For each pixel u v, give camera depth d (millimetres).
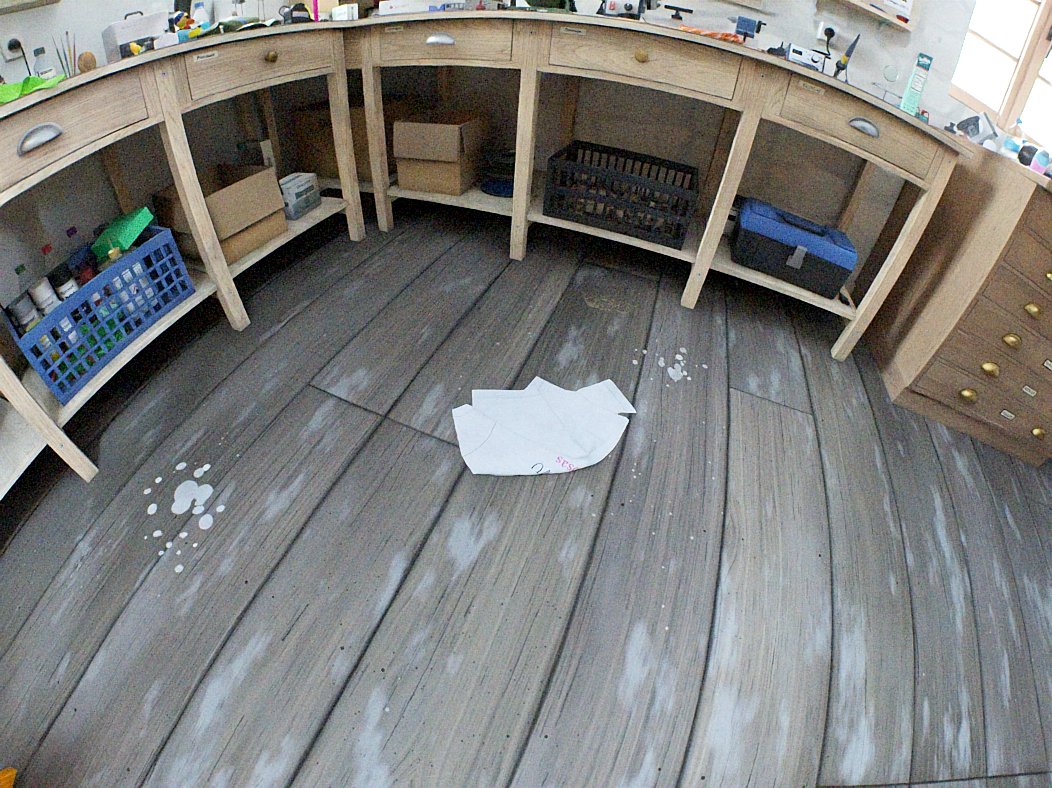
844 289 1209
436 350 1041
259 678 470
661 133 1395
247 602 556
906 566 643
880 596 598
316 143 1420
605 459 834
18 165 322
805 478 816
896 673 475
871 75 895
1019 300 603
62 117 366
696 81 815
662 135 1398
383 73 1571
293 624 545
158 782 290
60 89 325
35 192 599
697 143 1364
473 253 1408
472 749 447
